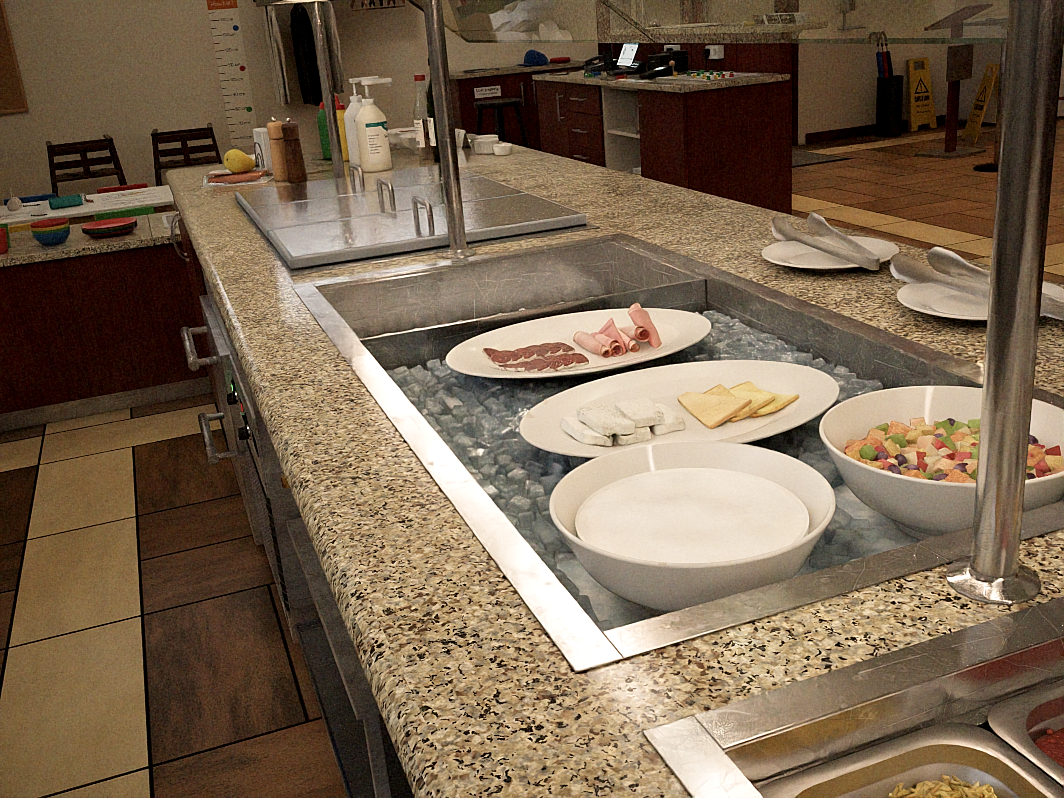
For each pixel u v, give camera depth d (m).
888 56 9.150
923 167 7.683
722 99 5.226
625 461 1.003
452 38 7.932
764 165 5.419
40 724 2.210
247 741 2.102
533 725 0.660
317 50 2.835
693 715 0.657
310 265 1.948
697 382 1.295
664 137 5.404
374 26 7.709
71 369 3.910
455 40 7.944
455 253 1.937
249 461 2.299
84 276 3.832
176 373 4.050
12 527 3.132
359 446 1.116
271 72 7.467
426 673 0.722
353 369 1.357
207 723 2.167
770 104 5.328
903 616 0.740
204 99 7.449
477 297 1.909
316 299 1.717
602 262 1.977
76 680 2.352
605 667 0.712
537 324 1.554
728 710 0.655
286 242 2.072
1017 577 0.757
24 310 3.794
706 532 0.877
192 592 2.682
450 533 0.913
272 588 2.668
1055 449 0.976
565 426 1.172
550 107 6.772
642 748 0.632
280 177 3.074
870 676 0.676
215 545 2.917
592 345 1.453
